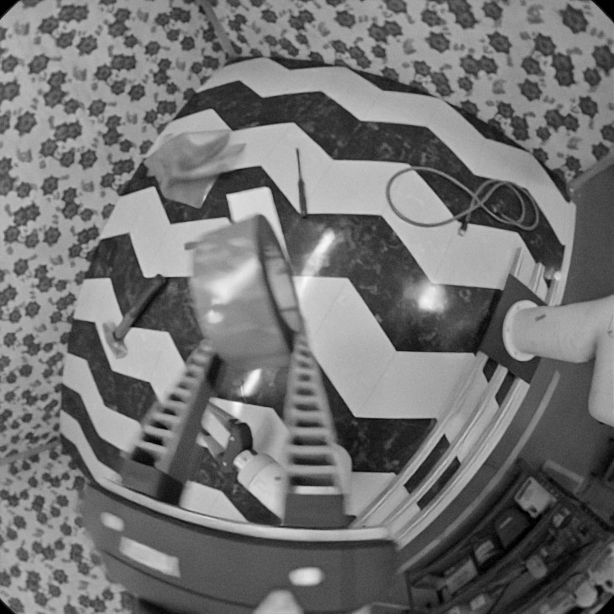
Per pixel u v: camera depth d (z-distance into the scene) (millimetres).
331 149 501
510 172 422
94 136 401
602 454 769
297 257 501
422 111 466
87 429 610
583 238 962
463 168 446
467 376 423
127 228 594
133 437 562
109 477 588
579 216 967
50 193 371
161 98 505
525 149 409
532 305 376
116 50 256
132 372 566
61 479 511
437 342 447
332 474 75
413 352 454
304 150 511
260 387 501
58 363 610
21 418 440
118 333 544
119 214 607
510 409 387
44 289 477
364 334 472
